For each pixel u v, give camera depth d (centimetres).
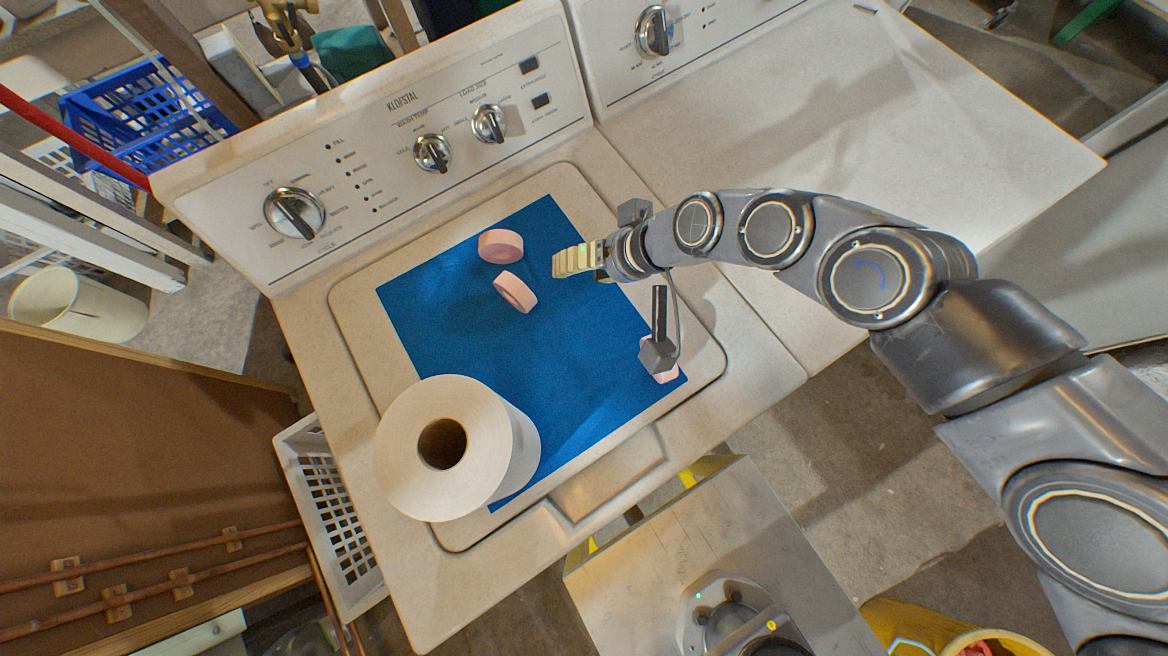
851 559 130.1
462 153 67.0
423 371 61.1
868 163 71.3
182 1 108.2
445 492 33.9
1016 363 14.5
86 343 90.3
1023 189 68.4
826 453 140.8
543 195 70.9
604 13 65.6
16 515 64.0
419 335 63.1
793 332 61.8
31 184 120.7
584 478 59.7
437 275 66.4
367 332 63.7
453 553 54.2
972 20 205.4
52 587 63.1
